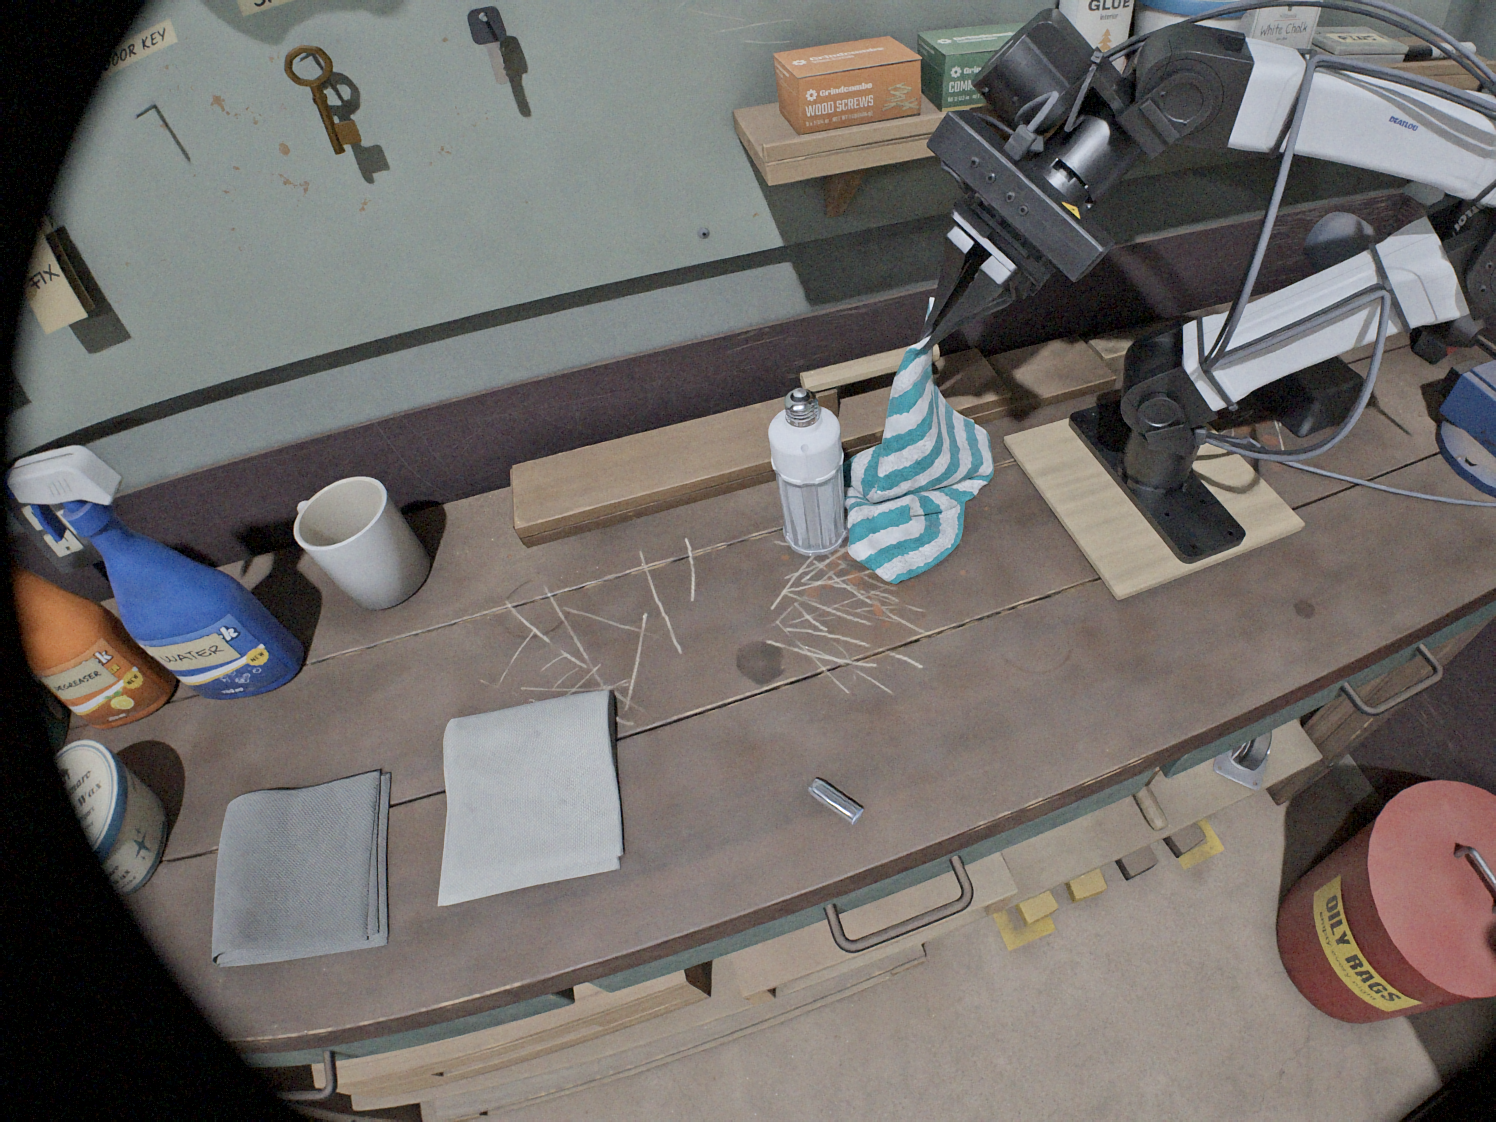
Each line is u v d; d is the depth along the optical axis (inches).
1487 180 16.06
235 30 16.19
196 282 19.99
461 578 26.04
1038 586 25.17
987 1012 44.02
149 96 16.15
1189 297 36.66
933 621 24.35
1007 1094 40.76
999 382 30.59
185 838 19.26
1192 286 36.17
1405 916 33.72
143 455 23.52
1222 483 27.52
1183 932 46.60
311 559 26.74
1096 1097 40.32
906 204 27.05
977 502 27.83
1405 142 16.44
